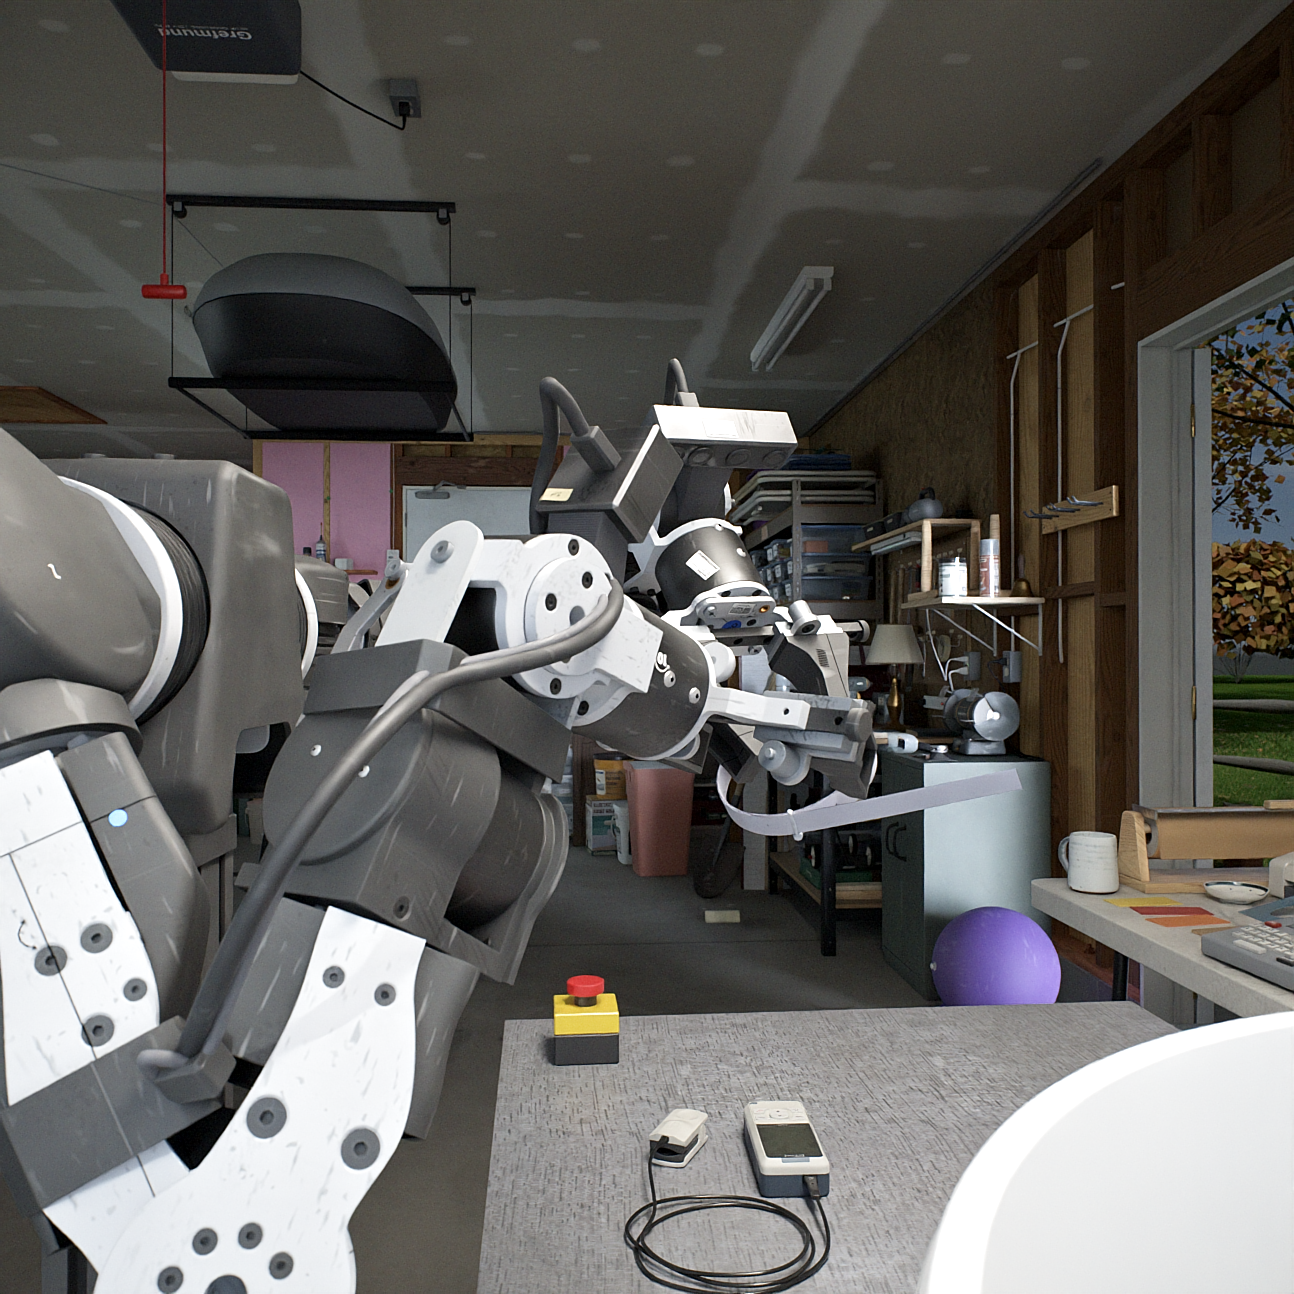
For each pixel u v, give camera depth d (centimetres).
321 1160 28.0
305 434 441.4
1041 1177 16.6
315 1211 27.6
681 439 61.4
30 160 331.8
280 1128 28.2
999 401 424.8
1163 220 321.4
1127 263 326.3
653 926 478.7
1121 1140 18.9
